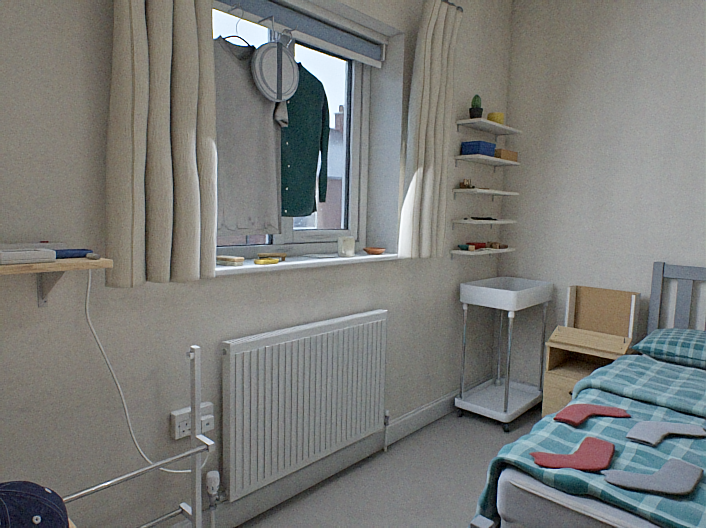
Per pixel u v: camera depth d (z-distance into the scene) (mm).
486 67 3075
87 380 1493
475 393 3240
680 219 2699
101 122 1457
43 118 1347
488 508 1432
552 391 2820
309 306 2144
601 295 2931
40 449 1415
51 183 1375
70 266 1192
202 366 1780
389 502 2126
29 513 588
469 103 2965
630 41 2809
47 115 1353
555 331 2891
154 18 1394
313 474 2236
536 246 3243
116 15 1350
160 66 1412
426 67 2348
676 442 1499
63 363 1439
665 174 2734
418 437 2743
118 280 1418
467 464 2464
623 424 1612
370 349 2361
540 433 1535
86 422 1502
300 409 2056
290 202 2124
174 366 1699
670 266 2695
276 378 1945
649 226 2801
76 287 1447
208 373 1801
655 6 2718
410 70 2516
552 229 3167
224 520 1895
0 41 1262
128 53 1354
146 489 1664
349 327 2237
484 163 3109
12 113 1294
